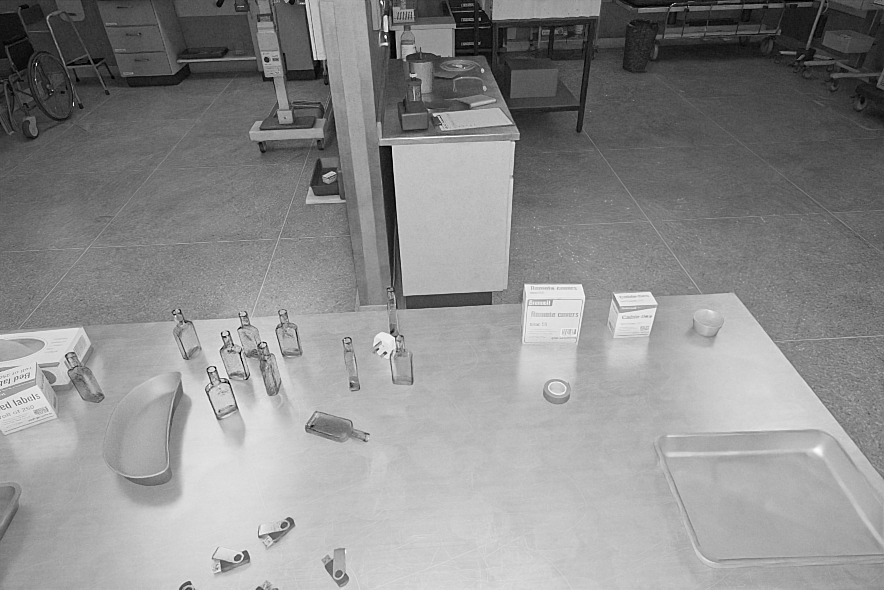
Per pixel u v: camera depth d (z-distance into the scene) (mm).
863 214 3418
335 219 3531
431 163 2307
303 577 828
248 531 889
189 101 5547
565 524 885
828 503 900
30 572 844
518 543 862
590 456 988
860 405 2208
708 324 1264
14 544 881
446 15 4103
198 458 1005
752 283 2876
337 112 2103
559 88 4830
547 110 4496
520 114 5007
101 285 3007
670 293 2825
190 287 2971
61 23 6076
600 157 4203
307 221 3520
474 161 2312
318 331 1281
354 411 1085
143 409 1098
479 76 2895
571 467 970
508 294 2852
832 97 5169
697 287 2861
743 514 888
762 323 2621
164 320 2750
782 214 3442
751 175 3892
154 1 5537
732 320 1276
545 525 885
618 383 1127
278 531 876
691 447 978
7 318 2794
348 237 3349
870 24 5128
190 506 927
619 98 5296
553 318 1181
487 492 935
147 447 1024
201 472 981
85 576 837
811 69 5585
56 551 870
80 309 2839
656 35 5766
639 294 1214
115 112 5331
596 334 1249
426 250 2552
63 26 6094
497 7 4011
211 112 5261
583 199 3666
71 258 3235
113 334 1291
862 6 4872
